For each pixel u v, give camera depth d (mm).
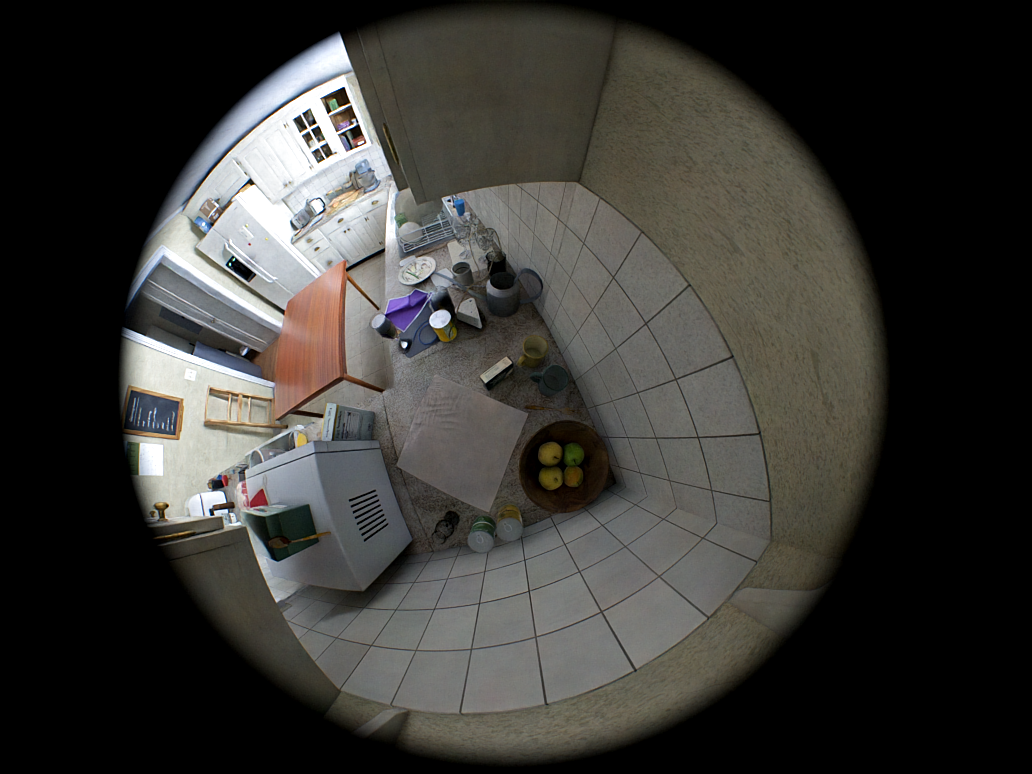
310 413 1070
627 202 182
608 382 437
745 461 127
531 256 559
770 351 89
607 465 462
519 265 690
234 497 417
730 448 152
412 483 541
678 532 209
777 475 81
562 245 383
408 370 646
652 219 165
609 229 238
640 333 283
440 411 605
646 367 296
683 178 93
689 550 159
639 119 75
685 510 243
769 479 92
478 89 71
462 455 568
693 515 219
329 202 1295
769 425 98
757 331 99
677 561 156
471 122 112
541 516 513
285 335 953
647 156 108
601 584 195
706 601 70
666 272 185
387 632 144
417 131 104
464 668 89
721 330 144
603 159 162
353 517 314
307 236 1223
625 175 154
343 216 1308
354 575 218
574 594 196
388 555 341
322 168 791
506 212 561
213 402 614
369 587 281
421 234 781
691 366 201
